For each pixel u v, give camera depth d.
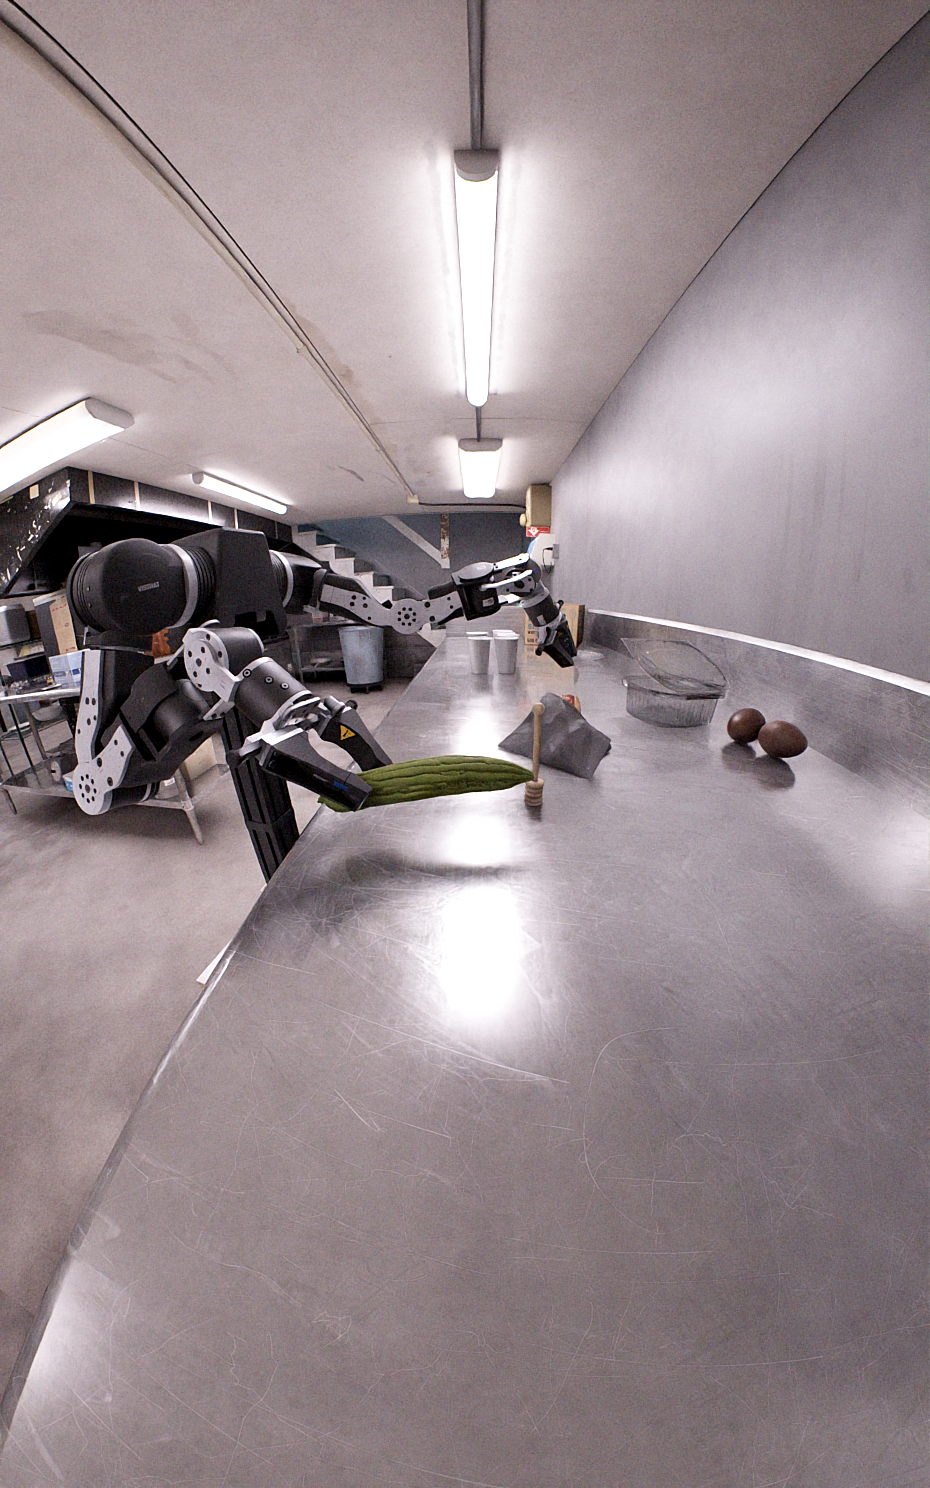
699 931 0.241
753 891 0.271
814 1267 0.061
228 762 0.255
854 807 0.377
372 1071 0.164
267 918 0.258
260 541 0.455
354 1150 0.128
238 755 0.254
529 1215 0.105
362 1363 0.053
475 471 2.367
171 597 0.351
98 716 0.315
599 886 0.291
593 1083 0.156
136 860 1.658
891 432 0.306
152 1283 0.061
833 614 0.508
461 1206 0.109
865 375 0.304
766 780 0.451
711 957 0.219
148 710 0.309
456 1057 0.173
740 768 0.487
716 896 0.270
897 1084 0.115
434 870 0.313
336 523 4.779
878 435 0.329
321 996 0.203
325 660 5.205
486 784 0.330
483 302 0.737
